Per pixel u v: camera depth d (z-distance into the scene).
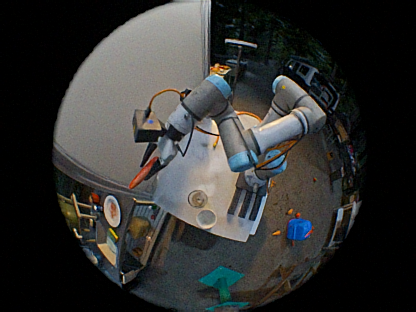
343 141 0.712
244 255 0.820
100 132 0.146
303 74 1.185
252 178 0.421
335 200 0.864
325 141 1.772
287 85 0.149
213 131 0.644
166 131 0.194
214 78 0.147
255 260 0.749
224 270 0.697
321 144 1.687
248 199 0.435
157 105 0.335
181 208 0.437
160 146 0.217
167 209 0.431
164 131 0.190
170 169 0.527
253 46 0.238
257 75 3.510
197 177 0.510
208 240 0.956
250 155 0.163
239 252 0.852
